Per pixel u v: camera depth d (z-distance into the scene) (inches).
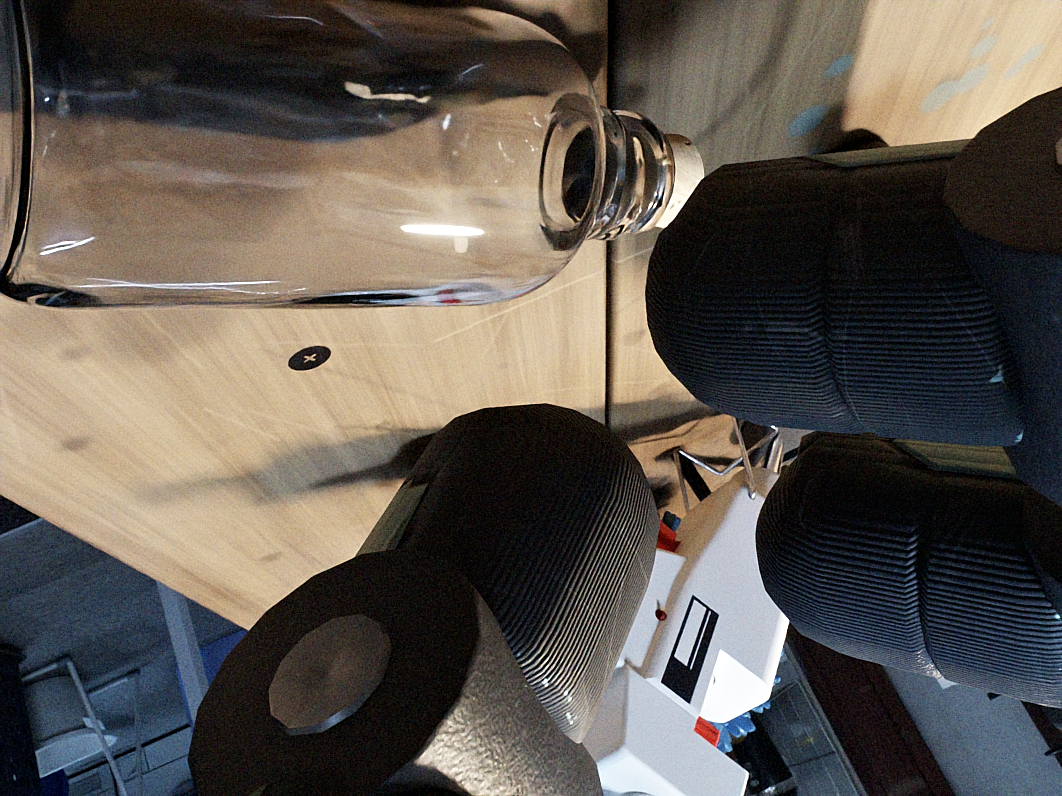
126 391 7.38
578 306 9.13
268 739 2.73
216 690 2.99
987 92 8.77
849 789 78.10
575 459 3.36
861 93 7.94
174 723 156.81
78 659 115.15
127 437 7.94
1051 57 8.69
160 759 158.13
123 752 159.55
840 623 3.43
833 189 2.67
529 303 8.71
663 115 7.12
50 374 6.83
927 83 8.22
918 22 7.40
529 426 3.46
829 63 7.40
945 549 3.14
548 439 3.39
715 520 11.44
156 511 9.27
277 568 11.85
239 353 7.55
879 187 2.56
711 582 10.78
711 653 10.21
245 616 12.90
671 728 9.46
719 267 2.79
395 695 2.65
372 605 2.98
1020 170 2.32
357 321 7.83
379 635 2.83
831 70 7.49
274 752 2.68
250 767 2.67
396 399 9.27
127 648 118.60
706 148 7.72
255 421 8.55
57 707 114.11
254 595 12.35
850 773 77.25
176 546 10.14
